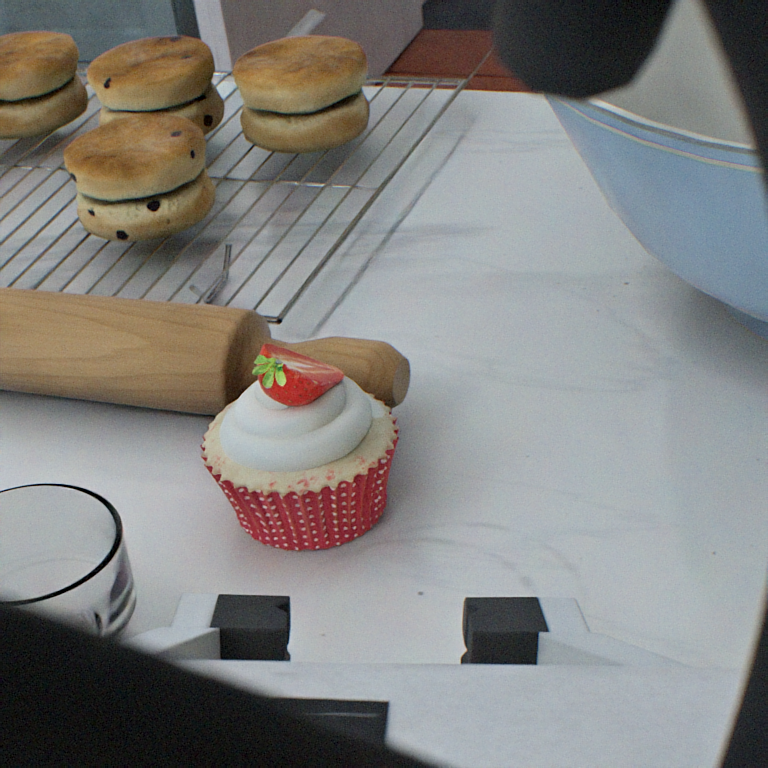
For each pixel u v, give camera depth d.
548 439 0.571
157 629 0.192
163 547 0.560
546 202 0.707
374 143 0.784
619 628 0.489
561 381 0.597
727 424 0.559
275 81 0.726
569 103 0.507
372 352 0.568
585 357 0.607
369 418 0.523
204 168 0.713
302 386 0.504
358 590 0.524
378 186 0.747
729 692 0.145
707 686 0.147
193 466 0.595
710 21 0.051
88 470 0.605
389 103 0.818
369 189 0.716
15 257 0.753
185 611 0.198
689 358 0.595
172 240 0.739
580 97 0.065
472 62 2.917
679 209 0.505
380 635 0.506
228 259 0.695
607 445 0.562
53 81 0.803
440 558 0.530
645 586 0.502
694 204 0.496
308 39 0.755
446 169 0.749
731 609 0.487
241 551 0.551
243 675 0.153
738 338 0.600
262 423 0.517
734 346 0.596
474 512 0.546
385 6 2.865
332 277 0.687
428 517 0.548
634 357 0.601
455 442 0.579
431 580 0.522
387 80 0.801
